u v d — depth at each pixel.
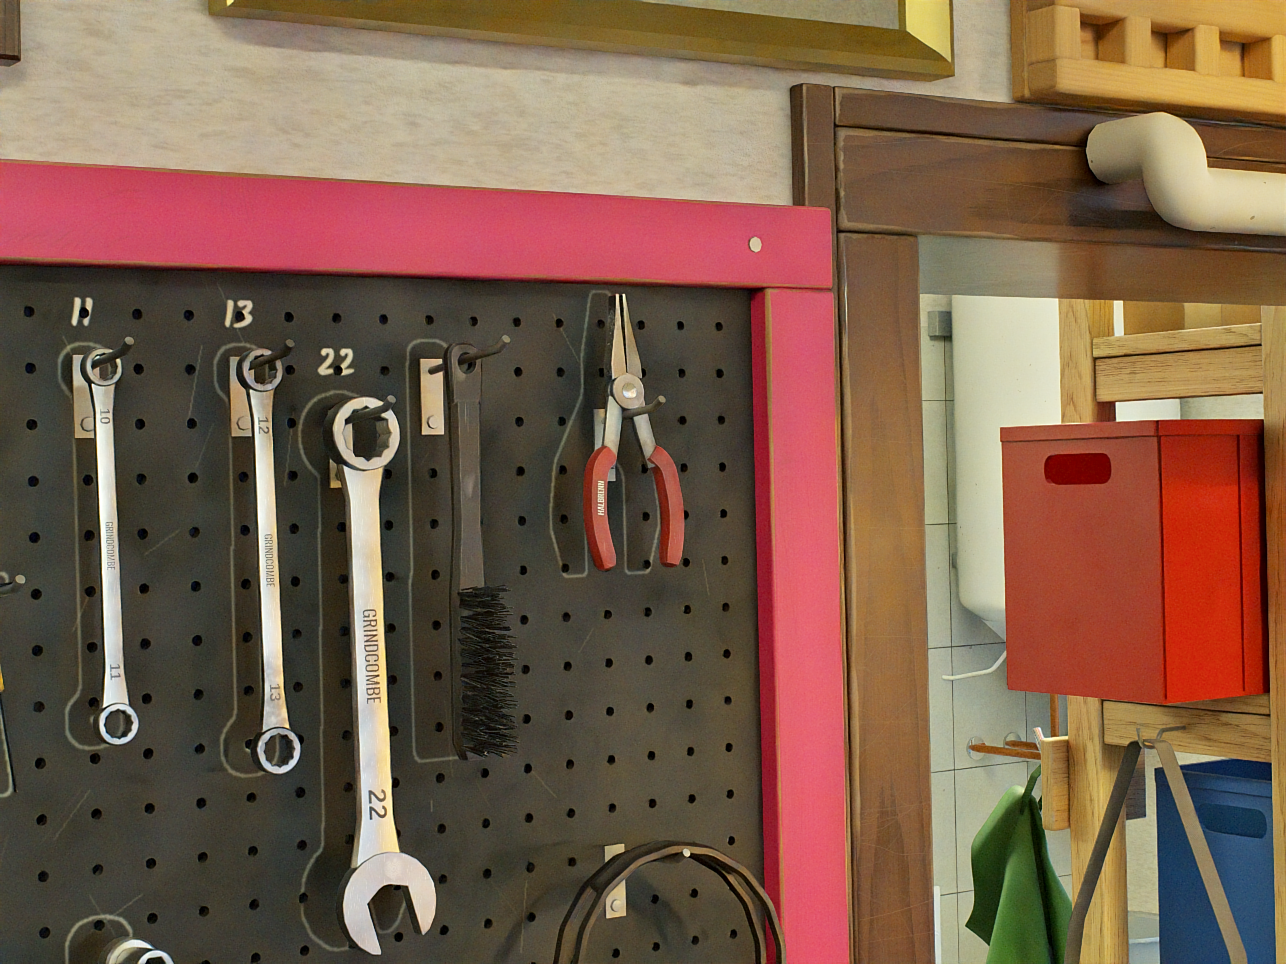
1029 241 1.357
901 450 1.295
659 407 1.133
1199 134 1.437
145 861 1.035
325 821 1.085
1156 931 4.468
